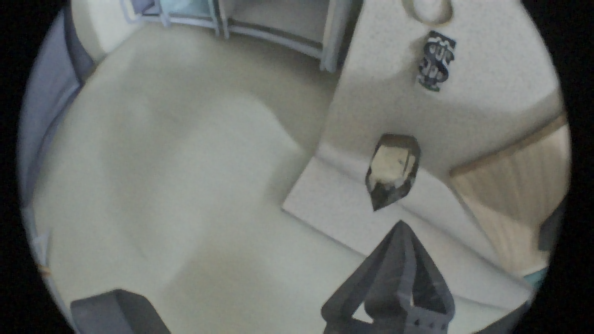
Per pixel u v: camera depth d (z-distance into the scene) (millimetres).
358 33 124
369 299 64
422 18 85
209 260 242
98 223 232
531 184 81
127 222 246
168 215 263
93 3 224
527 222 100
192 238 253
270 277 240
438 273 74
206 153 315
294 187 280
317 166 297
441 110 131
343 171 295
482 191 139
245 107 362
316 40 308
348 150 248
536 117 57
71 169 263
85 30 280
